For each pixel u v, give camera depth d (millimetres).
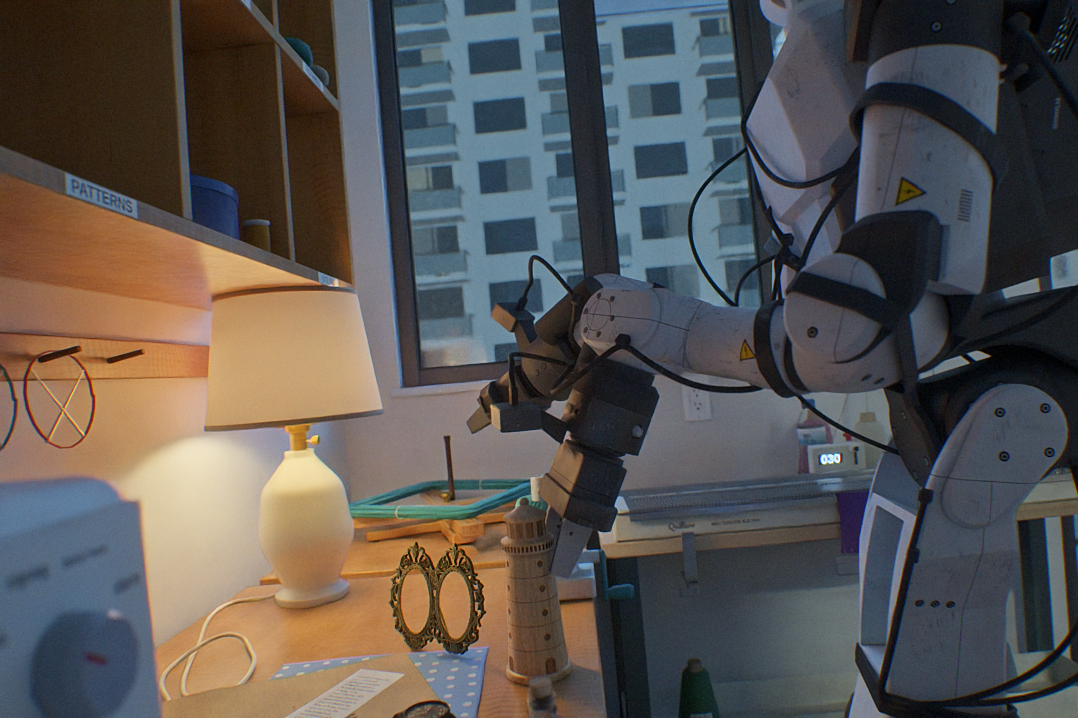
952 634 678
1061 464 680
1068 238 639
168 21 646
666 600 1808
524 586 720
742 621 1800
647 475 1814
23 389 703
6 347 710
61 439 803
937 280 478
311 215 1157
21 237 578
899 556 686
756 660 1797
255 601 1085
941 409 689
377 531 1439
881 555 775
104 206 523
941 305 535
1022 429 635
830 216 682
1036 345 658
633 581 1315
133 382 953
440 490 1833
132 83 646
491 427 1831
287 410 967
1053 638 1770
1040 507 1270
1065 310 654
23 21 651
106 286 850
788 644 1795
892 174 496
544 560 727
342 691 720
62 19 650
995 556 648
